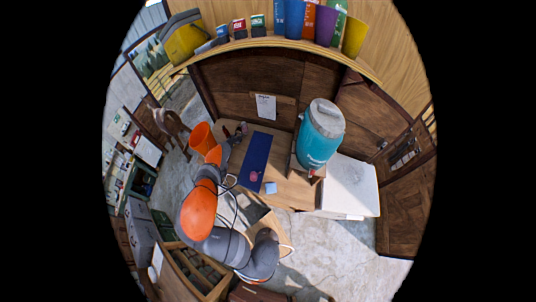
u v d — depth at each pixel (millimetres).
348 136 750
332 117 361
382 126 478
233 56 573
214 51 293
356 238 1003
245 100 889
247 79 712
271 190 759
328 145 357
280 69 584
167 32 204
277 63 558
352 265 814
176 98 3643
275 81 666
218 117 1167
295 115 843
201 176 326
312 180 761
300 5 147
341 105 586
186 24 244
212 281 678
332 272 858
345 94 513
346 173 732
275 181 812
